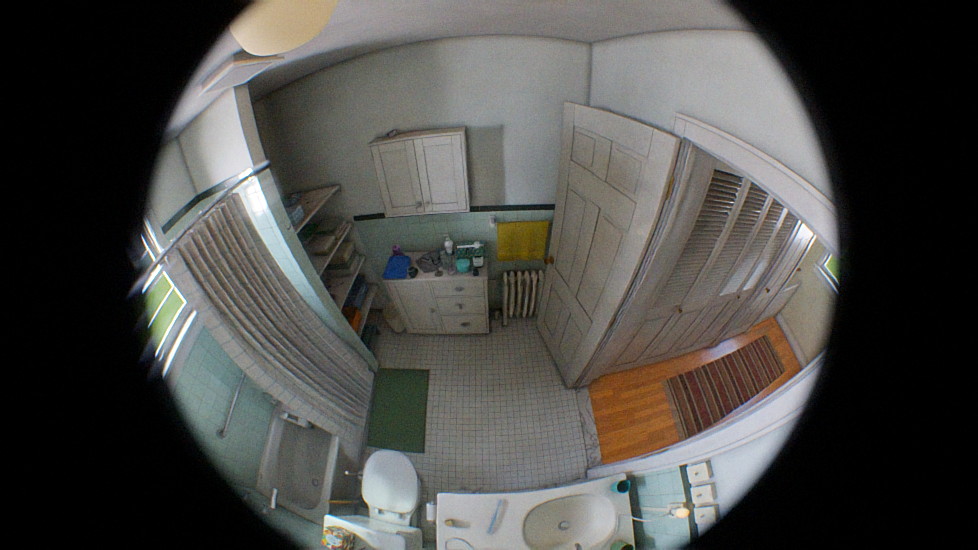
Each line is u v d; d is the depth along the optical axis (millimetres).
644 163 793
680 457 515
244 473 642
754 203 834
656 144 698
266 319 838
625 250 1019
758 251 1073
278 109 1187
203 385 655
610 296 1190
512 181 1746
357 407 1495
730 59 298
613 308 1177
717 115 440
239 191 823
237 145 675
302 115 1270
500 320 2529
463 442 1589
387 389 1918
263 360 807
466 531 612
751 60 230
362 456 1405
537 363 2133
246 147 696
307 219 1292
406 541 583
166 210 513
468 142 1551
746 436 281
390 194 1595
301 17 169
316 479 1091
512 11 630
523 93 1340
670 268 1105
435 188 1588
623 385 1860
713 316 1533
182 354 553
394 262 1887
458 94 1336
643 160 793
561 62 1193
